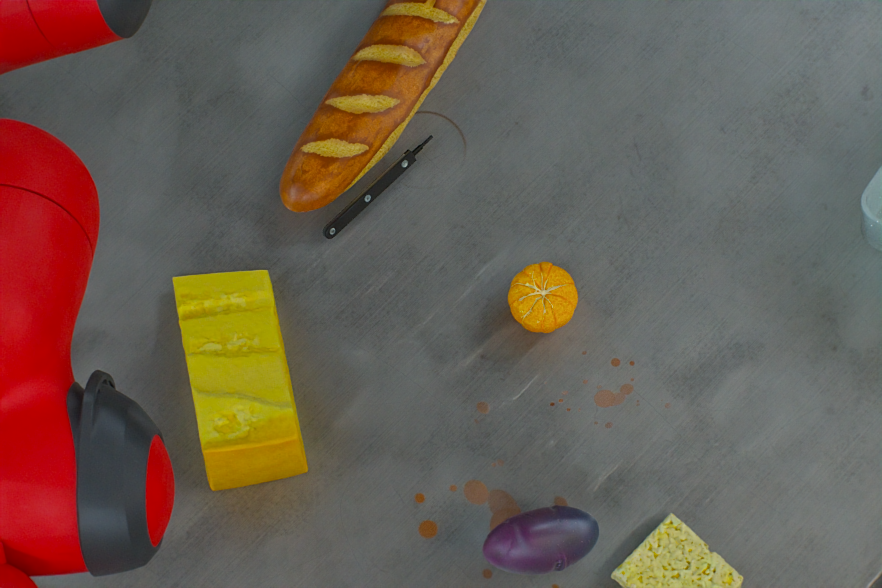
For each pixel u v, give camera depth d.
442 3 2.031
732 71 2.059
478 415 1.953
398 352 1.973
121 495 1.370
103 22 1.594
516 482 1.933
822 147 2.034
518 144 2.037
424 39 2.020
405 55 2.014
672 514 1.906
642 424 1.949
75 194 1.438
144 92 2.057
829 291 1.988
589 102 2.050
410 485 1.933
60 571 1.401
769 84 2.055
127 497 1.372
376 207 2.018
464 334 1.978
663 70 2.060
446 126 2.043
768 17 2.077
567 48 2.068
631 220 2.012
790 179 2.024
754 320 1.980
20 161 1.425
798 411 1.952
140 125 2.047
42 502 1.368
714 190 2.021
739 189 2.021
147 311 1.987
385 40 2.015
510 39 2.072
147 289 1.994
